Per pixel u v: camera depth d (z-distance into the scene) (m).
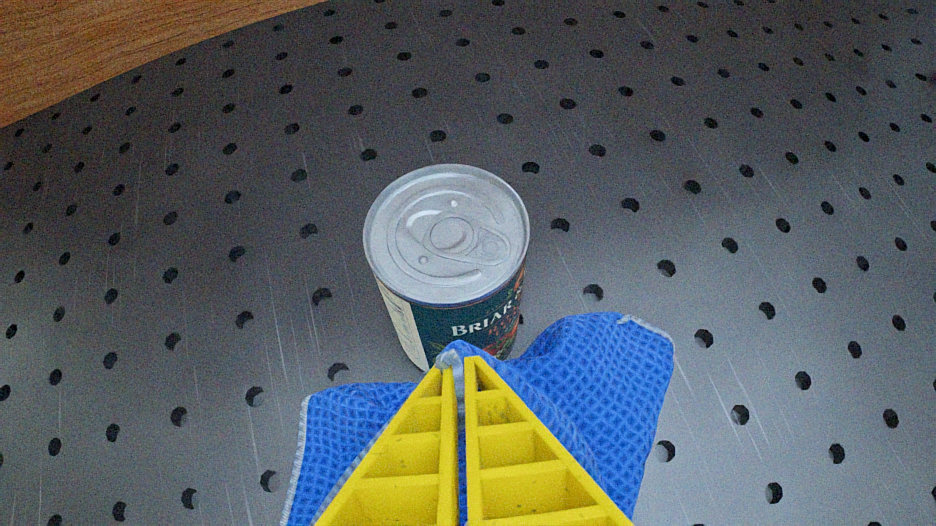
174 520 0.250
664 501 0.245
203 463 0.267
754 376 0.275
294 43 0.450
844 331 0.282
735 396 0.270
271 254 0.335
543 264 0.320
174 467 0.266
